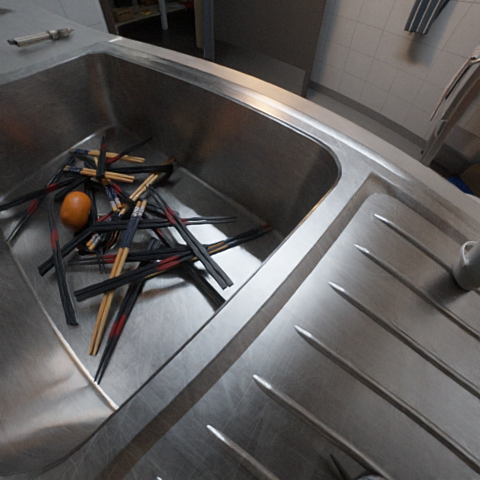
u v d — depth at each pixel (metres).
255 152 0.363
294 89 1.951
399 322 0.185
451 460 0.134
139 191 0.456
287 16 1.541
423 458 0.134
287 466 0.132
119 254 0.373
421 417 0.144
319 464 0.133
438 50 1.307
